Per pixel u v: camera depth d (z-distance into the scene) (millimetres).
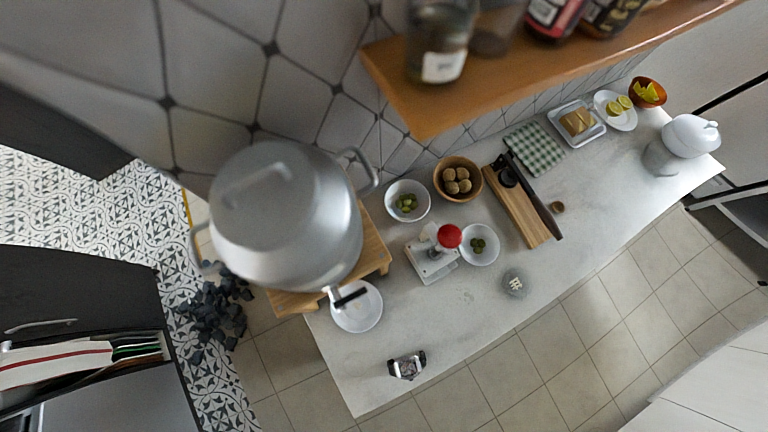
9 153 1826
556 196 661
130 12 150
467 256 609
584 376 1290
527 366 1324
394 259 623
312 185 245
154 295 1345
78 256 970
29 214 1654
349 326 569
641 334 1338
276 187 245
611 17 254
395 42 281
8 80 153
